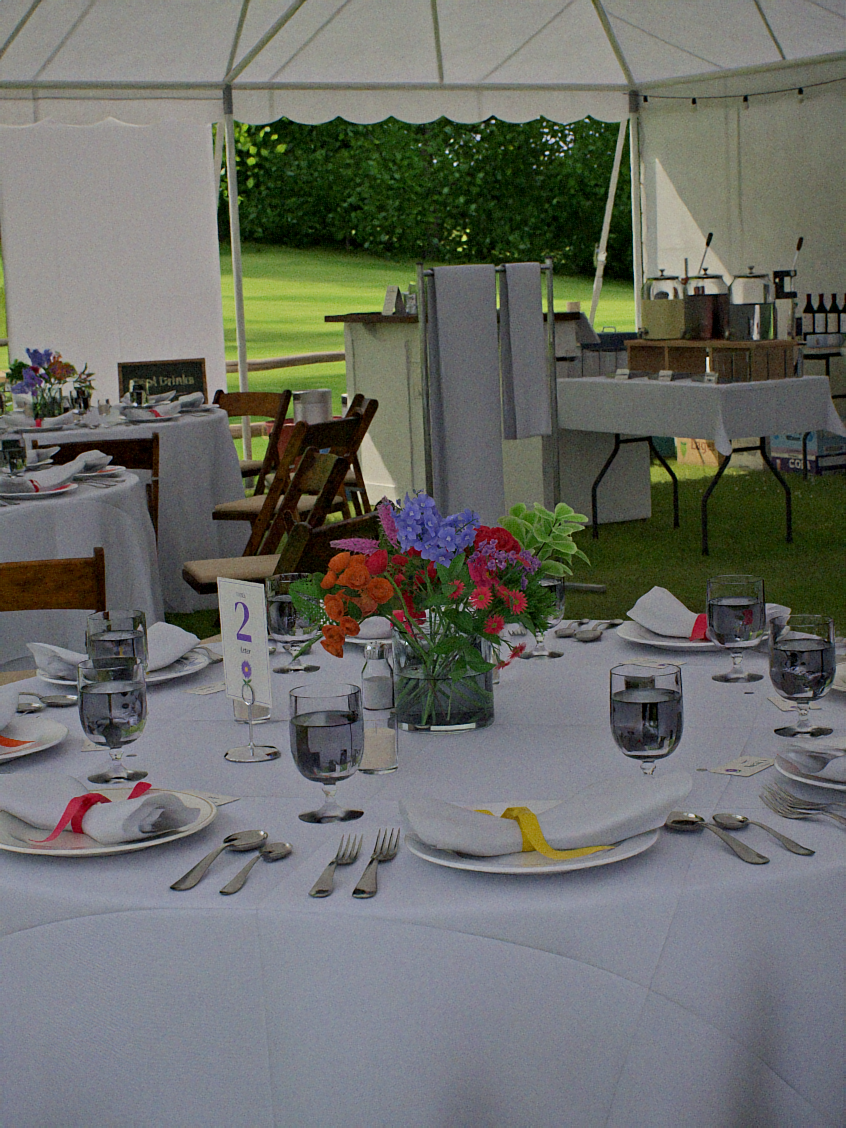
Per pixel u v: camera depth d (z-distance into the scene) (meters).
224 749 2.589
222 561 6.401
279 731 2.676
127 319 12.469
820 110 12.688
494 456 8.034
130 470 8.066
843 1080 2.032
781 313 13.196
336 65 12.770
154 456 7.462
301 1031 1.944
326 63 12.707
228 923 1.955
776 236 13.159
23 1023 2.066
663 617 3.164
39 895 2.042
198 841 2.177
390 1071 1.920
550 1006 1.931
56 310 12.232
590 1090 1.933
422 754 2.516
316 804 2.305
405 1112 1.923
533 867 1.953
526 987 1.929
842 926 2.014
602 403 9.672
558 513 2.647
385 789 2.357
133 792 2.299
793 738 2.512
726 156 13.473
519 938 1.924
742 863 2.011
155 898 1.989
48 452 6.513
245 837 2.167
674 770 2.384
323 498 6.143
